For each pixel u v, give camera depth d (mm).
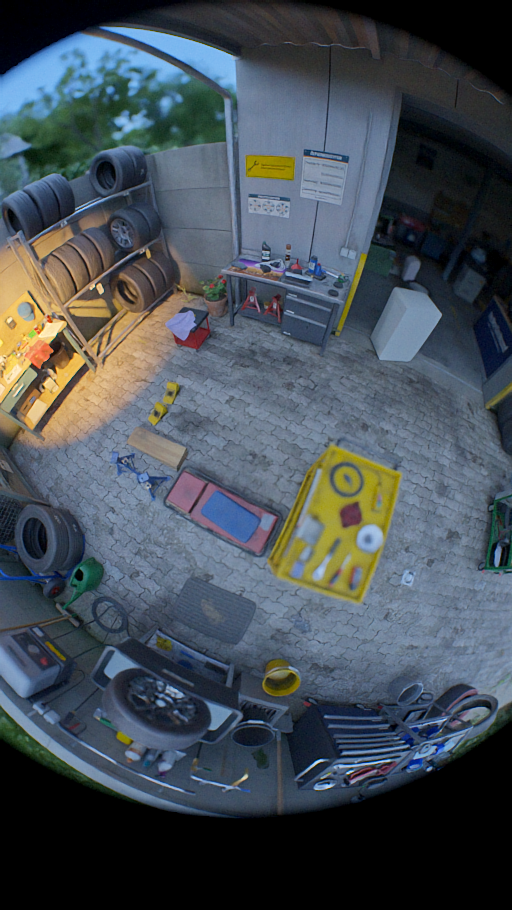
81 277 1824
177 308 3241
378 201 1342
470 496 1748
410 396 2402
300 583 953
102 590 1475
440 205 3503
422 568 1480
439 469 1946
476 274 3054
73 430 2277
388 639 1174
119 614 1376
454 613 1145
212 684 827
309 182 1477
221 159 1542
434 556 1515
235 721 544
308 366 2627
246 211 1988
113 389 2538
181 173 1782
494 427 2128
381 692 841
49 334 1886
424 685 743
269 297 2883
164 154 1583
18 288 1650
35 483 1946
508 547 1220
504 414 1873
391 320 2261
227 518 1724
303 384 2505
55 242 1779
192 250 2735
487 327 2527
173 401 2428
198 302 3292
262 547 1631
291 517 1722
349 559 1019
